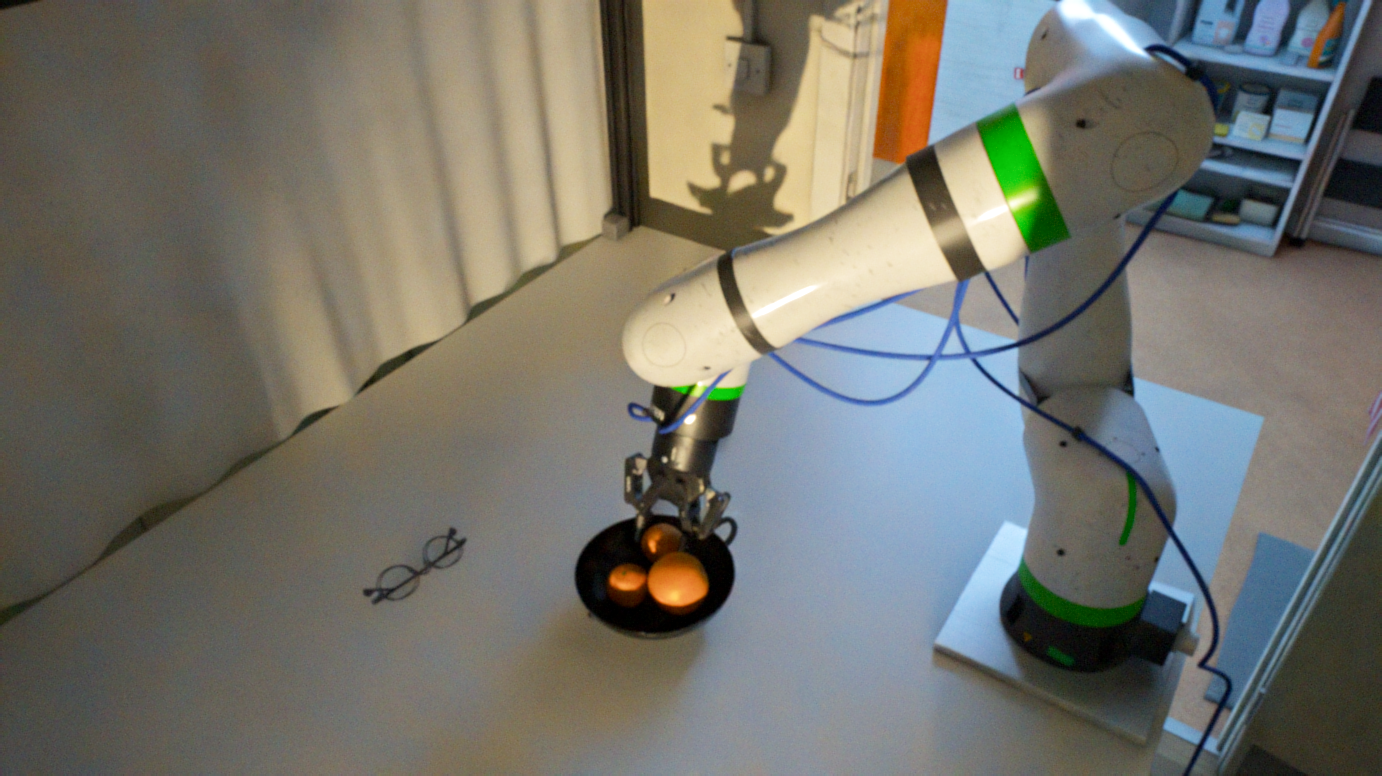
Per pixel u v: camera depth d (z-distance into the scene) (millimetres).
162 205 1185
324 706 1078
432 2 1434
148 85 1119
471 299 1727
